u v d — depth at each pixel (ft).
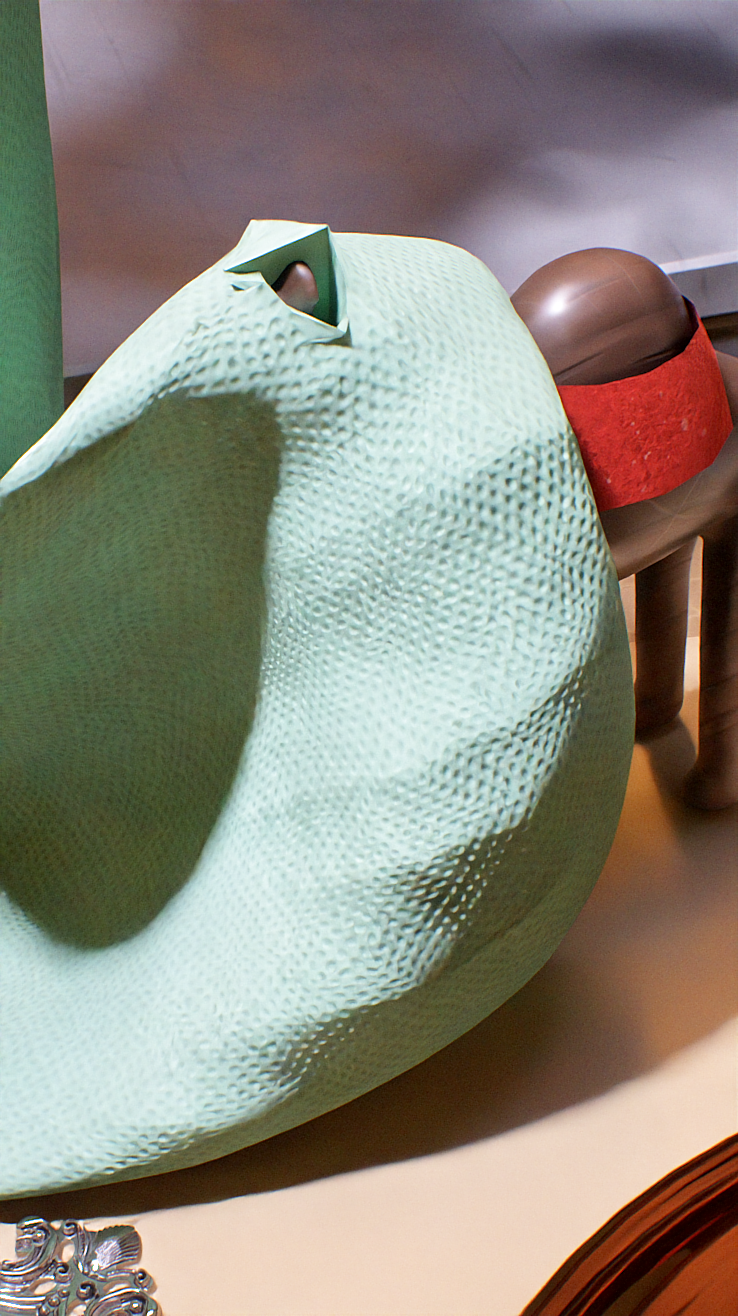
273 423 1.146
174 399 1.124
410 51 2.155
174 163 2.038
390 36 2.175
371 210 1.976
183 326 1.118
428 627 1.155
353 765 1.199
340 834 1.207
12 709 1.338
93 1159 1.254
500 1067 1.342
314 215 1.974
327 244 1.122
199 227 1.968
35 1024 1.325
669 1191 1.245
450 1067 1.343
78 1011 1.313
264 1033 1.228
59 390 1.488
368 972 1.209
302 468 1.158
